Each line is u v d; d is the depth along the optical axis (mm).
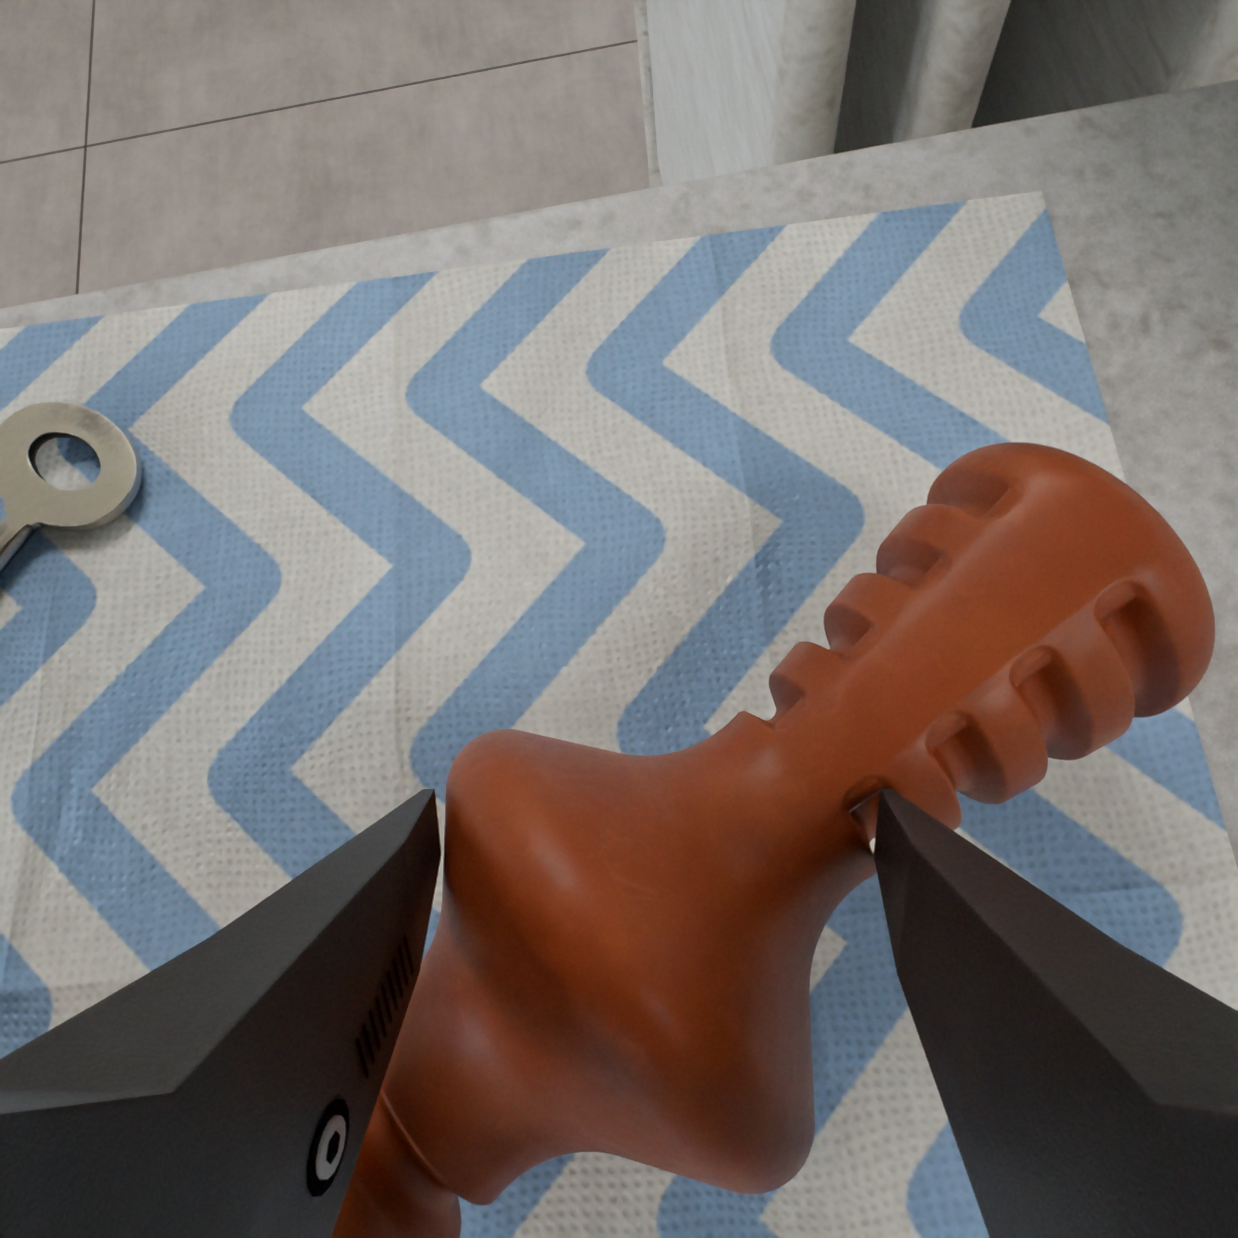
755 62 391
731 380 198
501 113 1408
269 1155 82
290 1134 86
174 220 1400
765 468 190
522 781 112
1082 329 195
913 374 194
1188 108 210
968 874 99
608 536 189
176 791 180
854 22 447
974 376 193
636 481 192
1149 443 185
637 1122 103
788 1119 105
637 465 193
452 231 218
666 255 209
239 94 1469
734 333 201
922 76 316
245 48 1500
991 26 292
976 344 195
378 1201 111
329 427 203
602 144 1372
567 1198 152
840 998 158
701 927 106
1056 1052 79
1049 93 442
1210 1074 69
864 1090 153
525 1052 109
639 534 188
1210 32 312
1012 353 194
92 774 183
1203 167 205
